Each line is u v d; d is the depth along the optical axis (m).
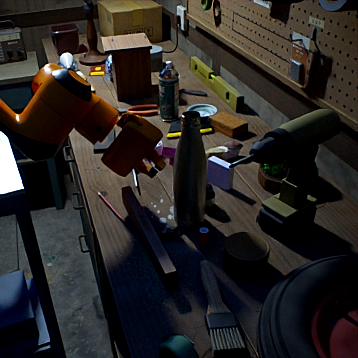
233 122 1.280
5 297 1.624
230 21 1.375
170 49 1.985
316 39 0.979
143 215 0.928
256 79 1.352
